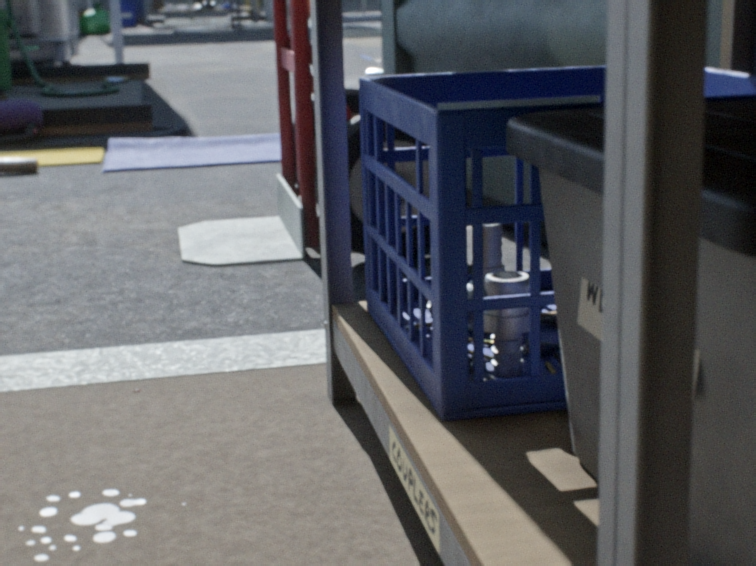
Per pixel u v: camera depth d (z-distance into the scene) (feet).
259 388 4.381
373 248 3.827
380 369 3.377
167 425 4.041
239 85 17.551
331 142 4.005
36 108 11.713
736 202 1.619
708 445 1.963
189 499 3.455
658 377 1.447
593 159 2.100
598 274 2.332
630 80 1.340
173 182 9.097
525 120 2.527
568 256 2.490
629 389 1.413
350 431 3.937
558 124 2.443
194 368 4.622
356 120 6.141
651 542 1.502
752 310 1.727
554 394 3.000
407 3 8.442
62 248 6.905
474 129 2.792
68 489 3.549
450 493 2.553
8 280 6.182
